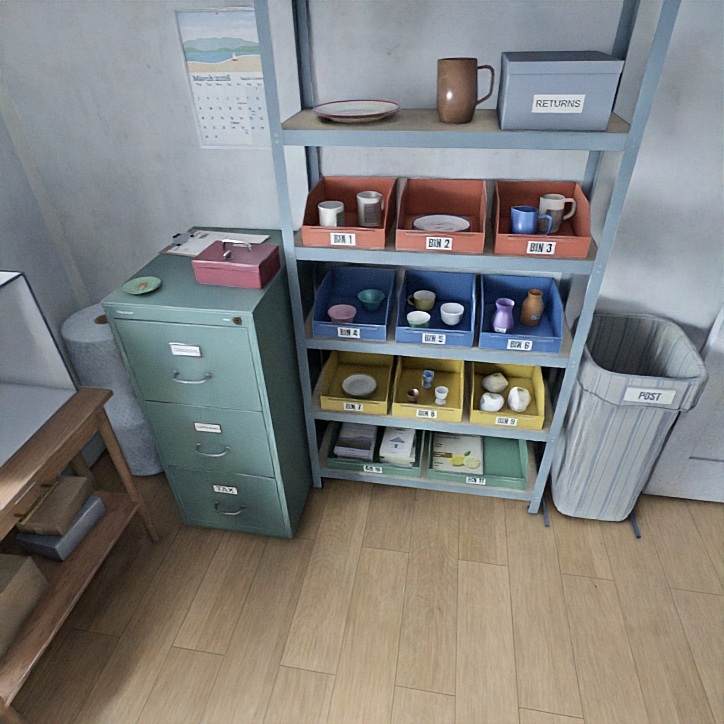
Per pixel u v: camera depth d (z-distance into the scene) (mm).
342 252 1538
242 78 1626
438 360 2105
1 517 1231
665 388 1549
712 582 1825
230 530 2051
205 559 1947
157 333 1494
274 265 1568
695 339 1904
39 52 1695
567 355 1636
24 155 1878
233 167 1814
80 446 1529
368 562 1921
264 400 1586
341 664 1626
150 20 1583
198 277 1529
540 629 1703
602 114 1235
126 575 1899
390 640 1684
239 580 1873
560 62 1185
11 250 1855
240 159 1793
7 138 1802
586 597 1790
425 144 1318
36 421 1480
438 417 1885
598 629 1698
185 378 1584
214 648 1676
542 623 1719
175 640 1700
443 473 2042
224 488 1881
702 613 1735
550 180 1661
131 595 1834
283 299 1656
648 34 1397
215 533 2043
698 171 1573
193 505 1984
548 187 1633
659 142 1545
